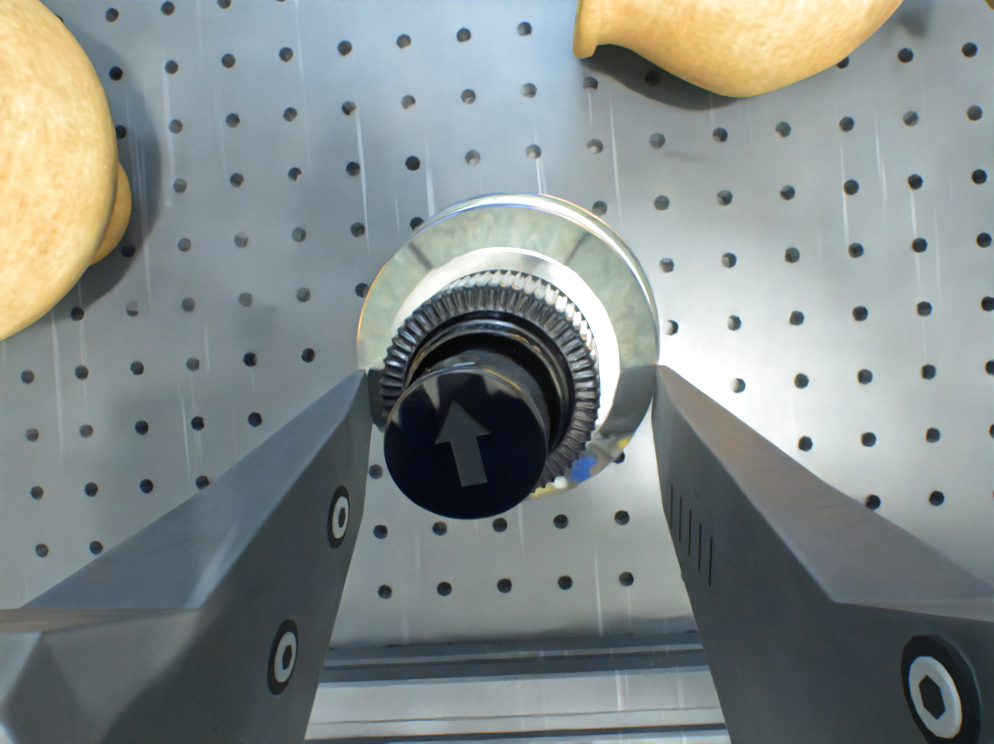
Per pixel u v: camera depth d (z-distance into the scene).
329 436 0.104
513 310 0.098
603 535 0.343
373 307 0.124
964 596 0.072
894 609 0.063
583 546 0.344
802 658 0.079
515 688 0.307
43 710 0.052
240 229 0.353
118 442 0.359
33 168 0.241
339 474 0.109
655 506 0.342
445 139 0.346
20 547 0.363
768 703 0.088
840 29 0.246
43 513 0.362
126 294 0.357
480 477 0.080
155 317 0.356
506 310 0.098
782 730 0.085
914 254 0.332
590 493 0.343
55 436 0.361
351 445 0.113
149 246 0.356
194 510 0.088
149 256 0.356
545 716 0.313
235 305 0.354
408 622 0.350
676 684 0.302
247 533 0.084
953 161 0.330
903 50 0.333
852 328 0.334
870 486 0.335
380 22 0.347
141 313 0.357
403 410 0.078
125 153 0.356
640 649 0.327
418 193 0.347
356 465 0.116
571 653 0.329
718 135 0.347
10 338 0.362
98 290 0.358
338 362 0.351
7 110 0.233
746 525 0.090
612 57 0.340
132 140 0.356
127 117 0.356
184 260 0.355
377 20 0.347
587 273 0.117
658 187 0.339
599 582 0.344
